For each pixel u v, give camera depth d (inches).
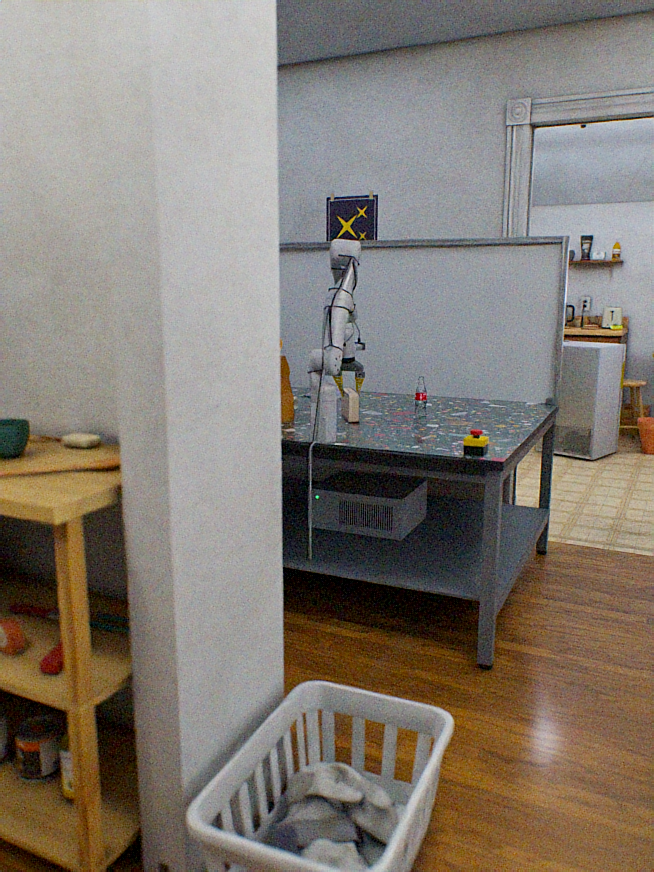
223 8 57.23
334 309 103.84
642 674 99.65
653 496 183.69
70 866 62.02
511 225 141.25
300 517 136.38
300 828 65.37
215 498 62.25
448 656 104.41
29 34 70.20
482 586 98.72
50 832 65.43
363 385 155.60
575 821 72.31
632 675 99.39
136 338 55.48
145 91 51.28
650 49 126.50
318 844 63.51
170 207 53.72
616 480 198.71
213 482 61.77
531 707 91.82
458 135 143.15
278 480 71.65
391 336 151.09
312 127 156.12
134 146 52.50
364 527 126.47
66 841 64.37
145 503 57.98
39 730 72.67
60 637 69.44
